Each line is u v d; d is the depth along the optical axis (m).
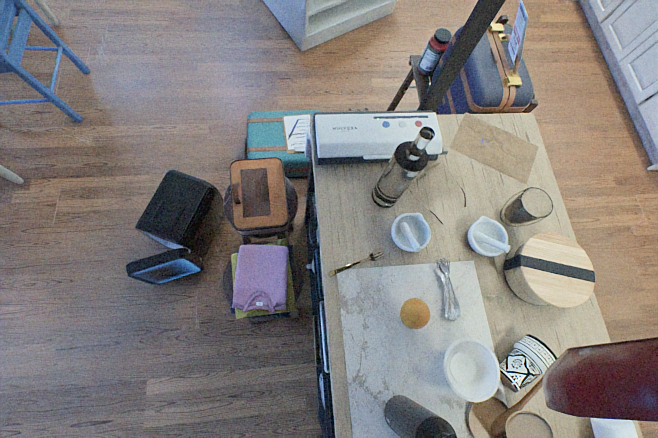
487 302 0.835
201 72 2.071
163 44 2.116
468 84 1.107
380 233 0.871
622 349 0.275
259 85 2.076
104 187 1.776
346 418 0.725
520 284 0.800
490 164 0.967
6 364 1.474
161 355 1.537
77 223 1.702
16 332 1.518
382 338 0.784
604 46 2.404
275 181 1.107
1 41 1.487
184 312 1.606
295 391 1.536
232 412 1.487
